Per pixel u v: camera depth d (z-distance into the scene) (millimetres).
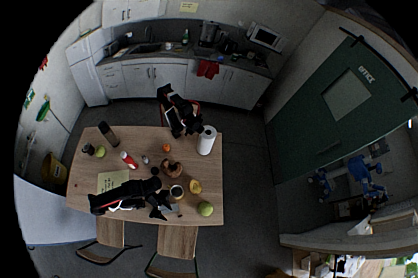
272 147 2076
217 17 951
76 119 1178
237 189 1802
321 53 962
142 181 482
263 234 1709
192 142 1007
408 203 760
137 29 797
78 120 1205
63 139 931
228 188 1767
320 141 1189
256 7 772
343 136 913
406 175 1109
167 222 774
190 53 1192
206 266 1352
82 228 711
